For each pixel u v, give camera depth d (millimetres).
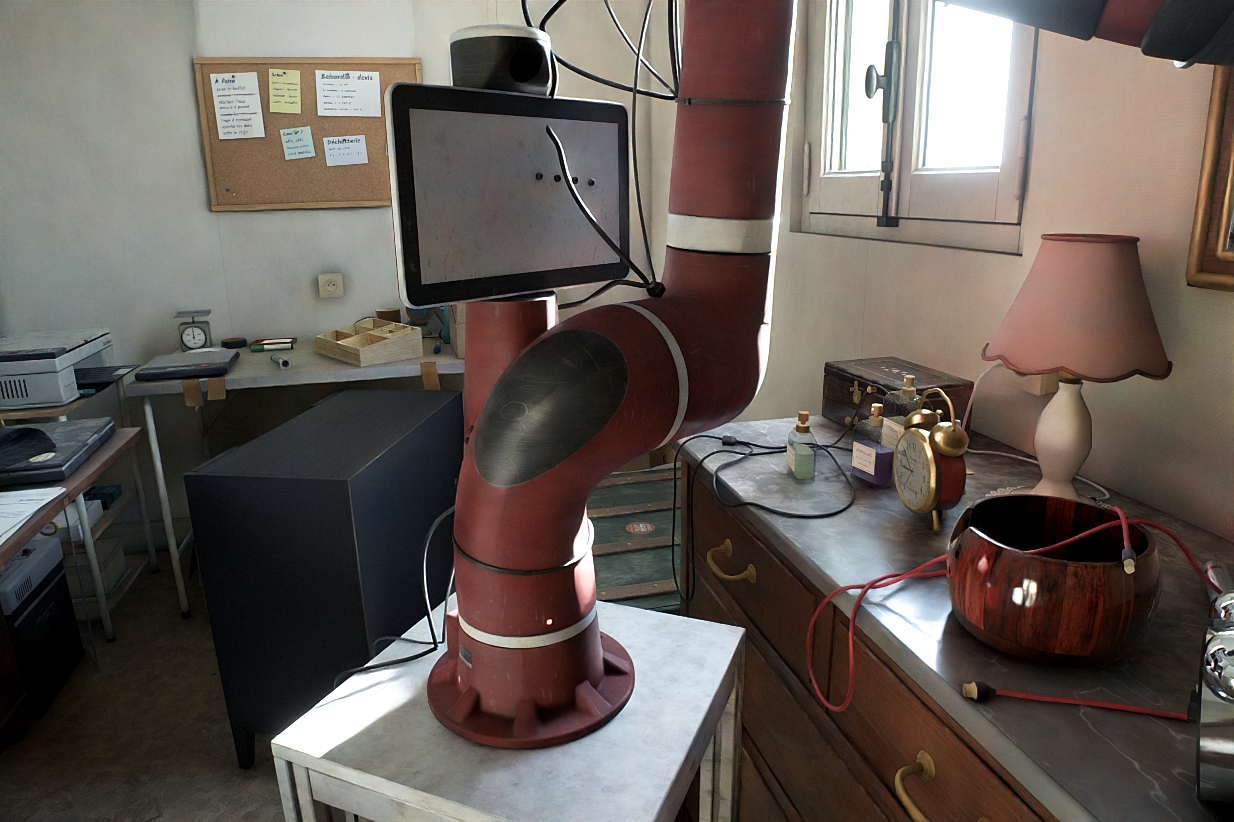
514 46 606
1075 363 836
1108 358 827
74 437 1557
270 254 2743
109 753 1798
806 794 945
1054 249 869
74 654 2140
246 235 2708
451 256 607
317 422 1908
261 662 1659
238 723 1713
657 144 2889
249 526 1571
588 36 2822
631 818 618
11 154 2460
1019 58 1182
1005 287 1227
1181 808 490
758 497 1032
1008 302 1224
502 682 723
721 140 690
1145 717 581
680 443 1266
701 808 933
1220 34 394
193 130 2581
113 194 2568
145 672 2122
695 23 695
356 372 2318
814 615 814
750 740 1120
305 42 2599
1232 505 886
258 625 1634
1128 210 993
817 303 1826
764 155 698
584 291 3062
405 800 658
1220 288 854
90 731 1874
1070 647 627
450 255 606
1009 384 1181
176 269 2678
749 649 1092
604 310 664
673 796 672
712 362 689
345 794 690
